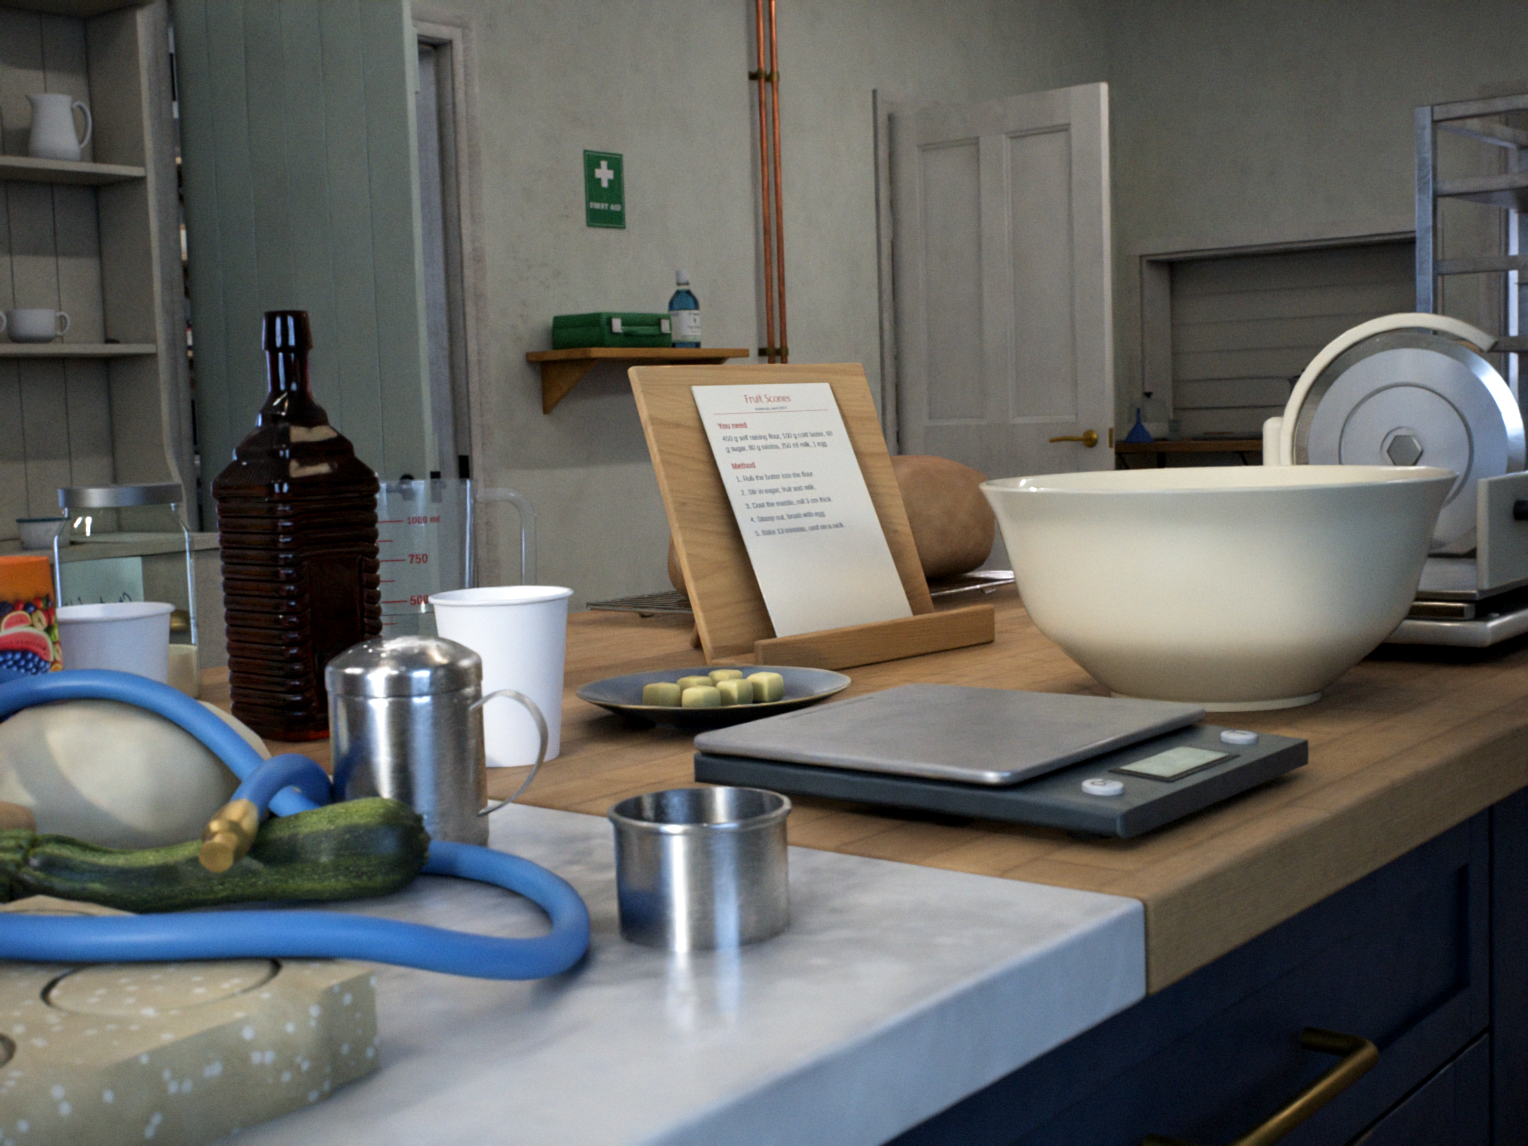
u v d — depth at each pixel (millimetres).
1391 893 985
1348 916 940
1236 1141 767
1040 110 5659
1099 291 5580
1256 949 857
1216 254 7022
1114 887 728
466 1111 518
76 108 3808
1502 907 1126
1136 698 1144
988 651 1421
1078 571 1091
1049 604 1125
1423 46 6434
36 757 821
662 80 5209
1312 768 942
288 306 3815
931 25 6216
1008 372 5819
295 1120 516
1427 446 1517
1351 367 1548
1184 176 7034
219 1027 505
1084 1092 736
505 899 743
